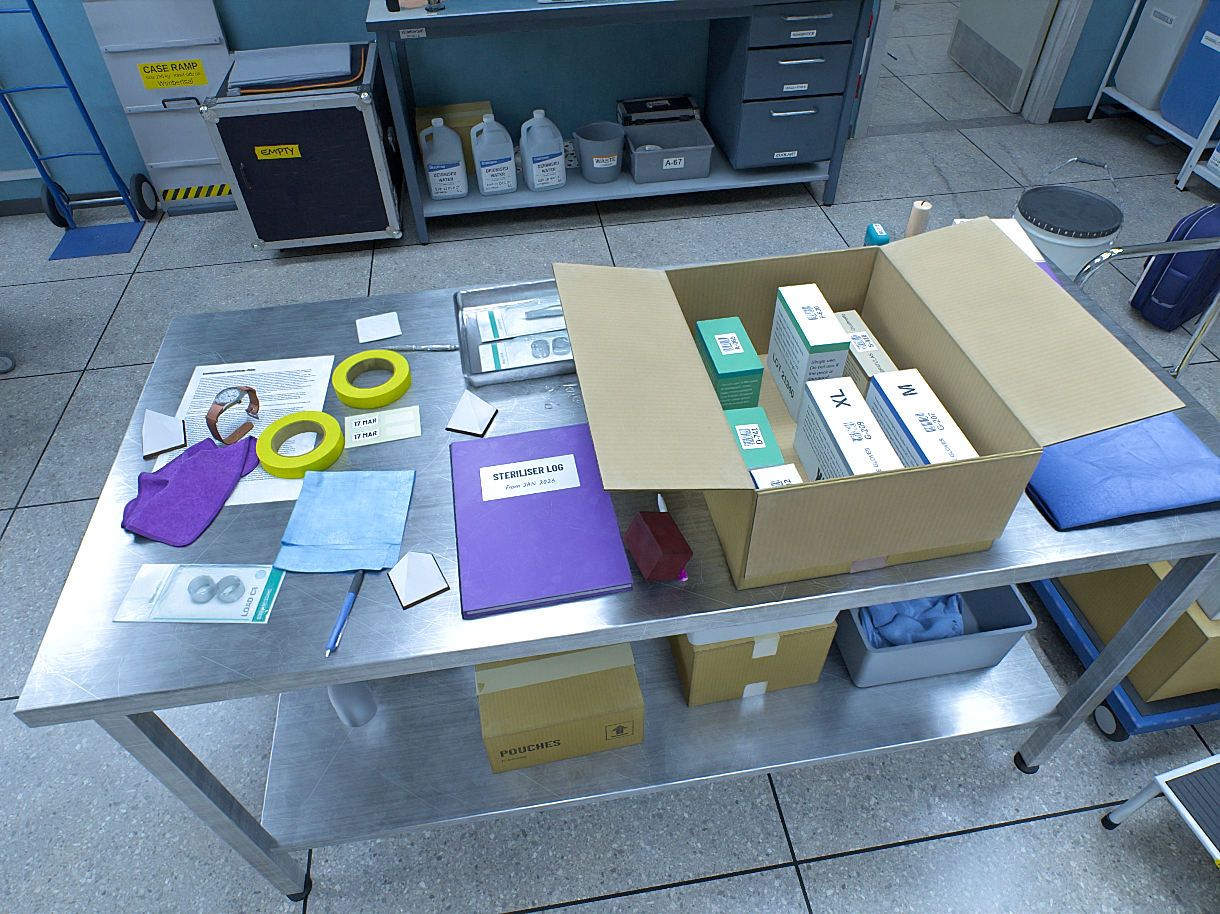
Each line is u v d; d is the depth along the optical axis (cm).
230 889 157.4
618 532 104.0
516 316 141.4
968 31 457.3
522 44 345.6
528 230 341.4
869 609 165.8
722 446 89.7
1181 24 350.0
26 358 284.1
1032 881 155.4
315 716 158.2
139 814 168.2
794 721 155.4
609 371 96.1
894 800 167.3
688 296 121.2
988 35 436.5
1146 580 158.9
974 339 102.9
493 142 320.1
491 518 106.1
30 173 349.5
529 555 101.6
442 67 347.2
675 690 160.7
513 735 139.2
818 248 326.2
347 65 302.5
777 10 290.4
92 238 343.6
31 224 355.6
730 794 169.0
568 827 164.9
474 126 320.5
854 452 98.2
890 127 410.4
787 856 159.9
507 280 313.7
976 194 357.0
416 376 130.6
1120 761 172.1
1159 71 365.3
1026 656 164.4
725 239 332.8
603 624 96.0
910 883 155.8
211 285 315.8
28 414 262.0
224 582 100.0
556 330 138.7
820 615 141.9
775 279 121.8
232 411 125.3
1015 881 155.5
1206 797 143.8
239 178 296.8
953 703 157.4
